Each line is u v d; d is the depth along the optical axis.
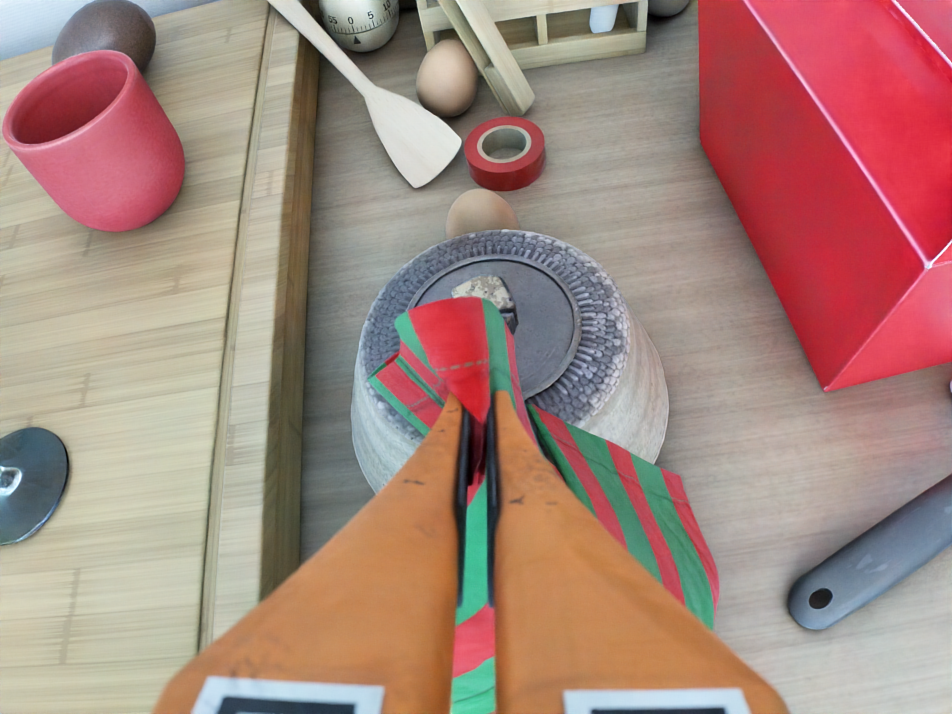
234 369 0.346
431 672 0.075
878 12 0.294
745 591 0.309
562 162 0.460
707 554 0.309
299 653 0.073
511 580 0.090
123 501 0.316
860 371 0.328
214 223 0.401
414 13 0.574
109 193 0.361
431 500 0.107
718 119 0.403
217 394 0.340
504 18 0.477
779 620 0.300
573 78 0.503
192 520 0.306
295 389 0.378
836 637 0.293
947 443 0.329
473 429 0.144
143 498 0.315
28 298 0.393
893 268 0.252
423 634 0.079
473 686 0.222
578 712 0.066
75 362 0.363
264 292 0.369
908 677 0.279
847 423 0.342
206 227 0.401
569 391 0.286
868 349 0.299
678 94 0.481
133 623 0.285
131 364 0.356
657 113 0.473
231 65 0.484
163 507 0.311
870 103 0.270
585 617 0.080
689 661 0.073
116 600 0.291
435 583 0.089
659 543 0.273
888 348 0.303
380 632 0.077
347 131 0.506
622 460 0.293
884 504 0.319
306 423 0.384
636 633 0.078
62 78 0.373
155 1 0.615
